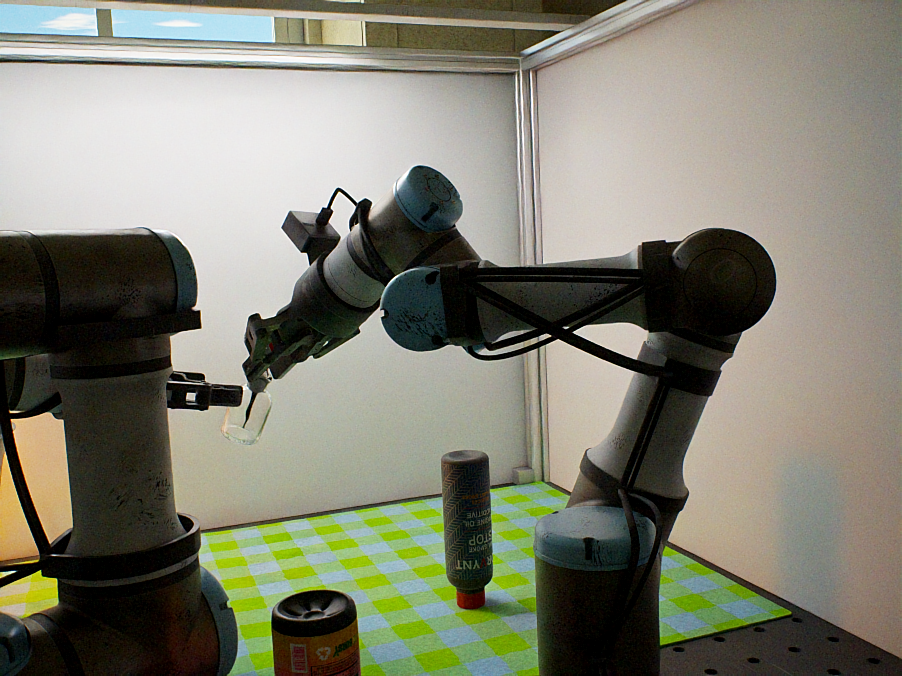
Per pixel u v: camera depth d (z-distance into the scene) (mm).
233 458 1393
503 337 1546
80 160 1277
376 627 998
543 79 1474
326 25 2079
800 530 998
